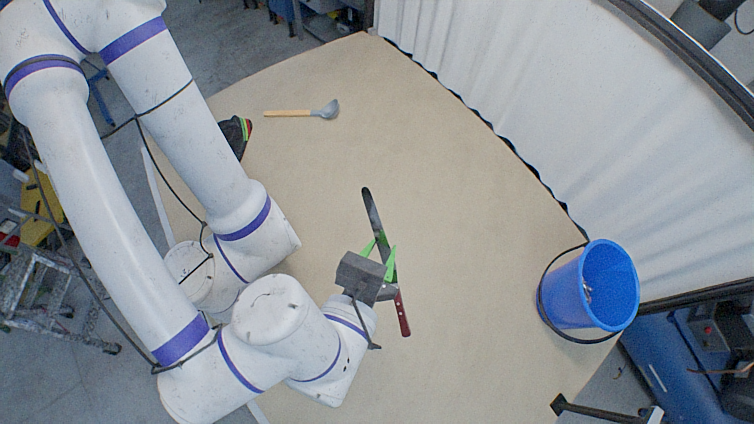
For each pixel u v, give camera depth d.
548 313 0.803
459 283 0.896
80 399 1.325
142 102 0.352
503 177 1.048
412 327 0.844
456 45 1.009
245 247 0.622
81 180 0.240
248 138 1.072
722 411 0.809
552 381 0.771
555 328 0.781
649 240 0.712
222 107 1.153
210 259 0.615
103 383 1.396
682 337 0.981
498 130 1.105
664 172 0.574
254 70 2.453
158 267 0.297
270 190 1.000
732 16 0.499
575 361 0.792
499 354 0.812
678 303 0.620
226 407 0.296
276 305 0.311
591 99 0.683
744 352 0.896
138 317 0.264
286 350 0.304
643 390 1.436
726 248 0.456
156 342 0.271
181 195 0.988
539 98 0.865
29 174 1.588
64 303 1.574
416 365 0.802
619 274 0.697
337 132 1.099
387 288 0.518
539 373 0.784
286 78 1.220
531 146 1.010
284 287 0.328
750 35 0.481
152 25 0.298
